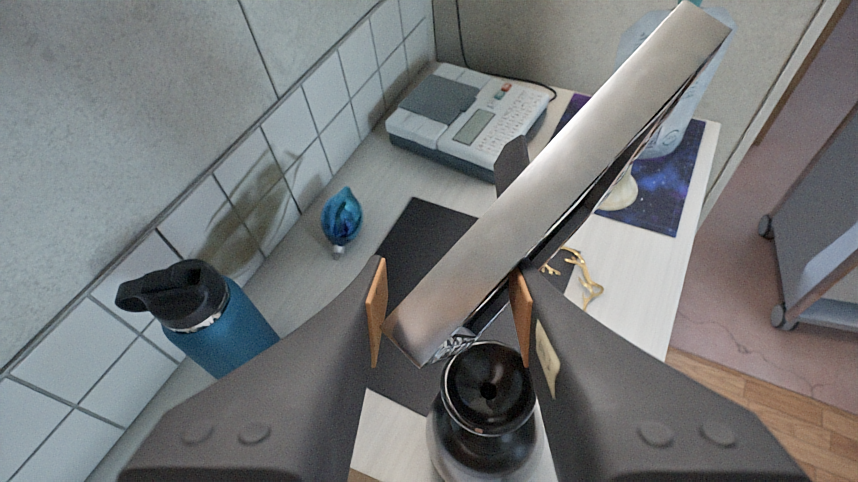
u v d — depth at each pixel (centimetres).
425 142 68.5
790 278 133.3
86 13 35.6
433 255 61.2
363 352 11.0
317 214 67.5
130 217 44.4
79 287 42.2
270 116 55.3
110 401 48.2
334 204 60.3
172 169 46.8
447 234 63.0
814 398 126.7
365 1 65.7
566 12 73.3
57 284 40.4
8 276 36.8
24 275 37.8
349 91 67.8
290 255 63.6
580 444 7.3
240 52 49.5
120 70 39.2
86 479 48.9
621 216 62.0
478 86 73.3
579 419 7.4
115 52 38.4
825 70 203.3
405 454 47.5
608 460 6.5
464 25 83.3
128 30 38.7
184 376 54.7
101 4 36.3
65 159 37.7
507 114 68.4
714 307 144.4
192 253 51.5
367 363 11.5
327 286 60.2
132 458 6.8
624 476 6.3
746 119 72.9
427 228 63.9
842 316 127.2
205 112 48.1
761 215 162.5
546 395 9.7
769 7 60.9
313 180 67.0
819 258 121.4
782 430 122.7
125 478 6.7
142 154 43.4
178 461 6.6
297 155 62.0
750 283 148.0
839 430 121.5
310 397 7.8
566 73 81.2
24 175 35.5
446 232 63.2
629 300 55.2
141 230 45.9
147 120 42.8
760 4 61.1
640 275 57.0
